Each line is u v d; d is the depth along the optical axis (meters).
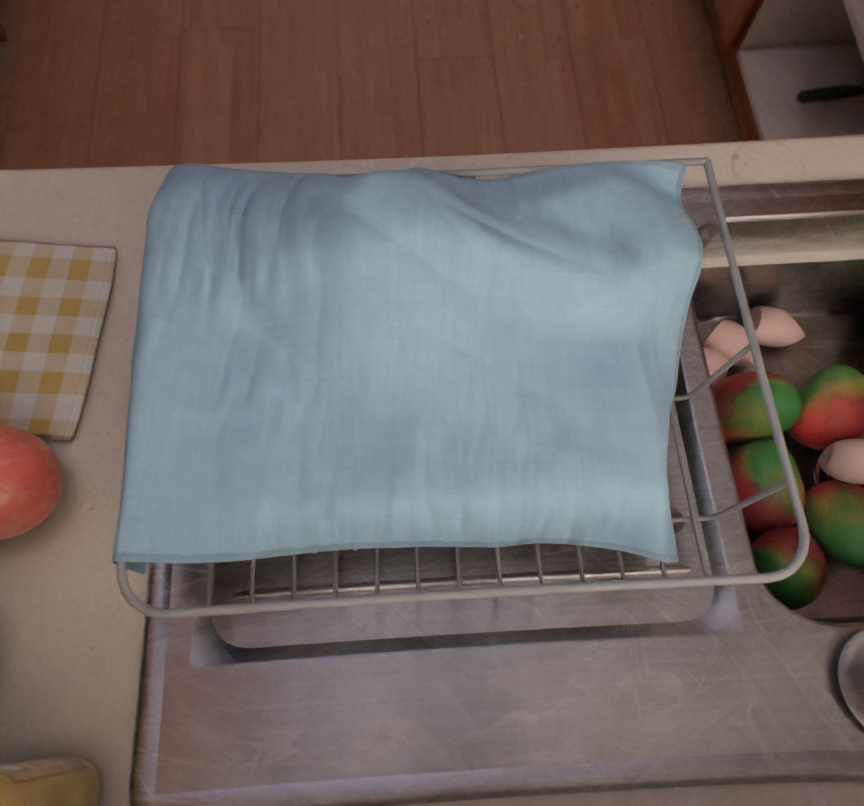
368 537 0.512
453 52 2.014
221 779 0.524
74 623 0.566
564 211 0.565
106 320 0.665
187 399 0.527
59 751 0.533
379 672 0.552
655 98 1.960
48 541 0.589
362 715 0.541
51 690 0.548
